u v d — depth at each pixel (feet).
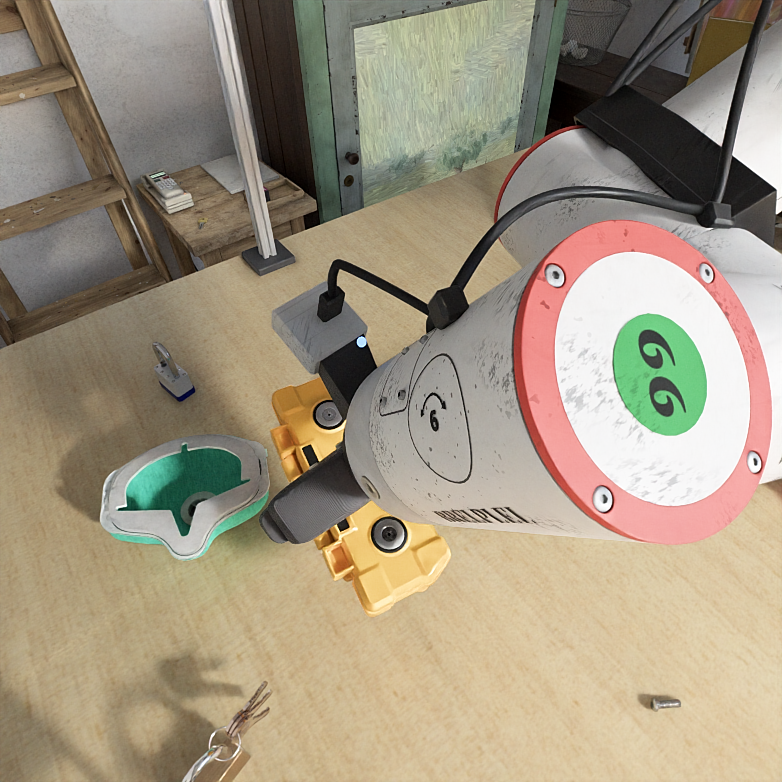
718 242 0.659
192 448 1.641
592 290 0.409
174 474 1.727
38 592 1.545
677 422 0.414
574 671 1.388
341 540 1.159
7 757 1.266
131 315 2.378
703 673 1.375
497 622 1.476
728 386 0.444
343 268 0.766
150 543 1.499
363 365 0.911
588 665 1.397
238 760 1.208
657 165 0.752
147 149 4.812
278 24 4.031
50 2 3.420
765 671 1.372
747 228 0.693
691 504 0.405
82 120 4.143
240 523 1.584
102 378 2.122
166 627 1.478
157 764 1.260
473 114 5.327
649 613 1.483
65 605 1.520
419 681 1.380
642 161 0.766
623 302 0.418
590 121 0.863
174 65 4.535
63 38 3.554
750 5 6.240
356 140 4.652
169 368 2.008
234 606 1.516
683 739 1.277
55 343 2.264
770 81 0.726
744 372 0.455
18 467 1.841
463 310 0.521
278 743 1.290
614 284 0.418
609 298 0.414
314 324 0.886
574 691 1.356
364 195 5.105
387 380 0.653
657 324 0.426
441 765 1.255
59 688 1.372
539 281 0.392
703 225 0.677
